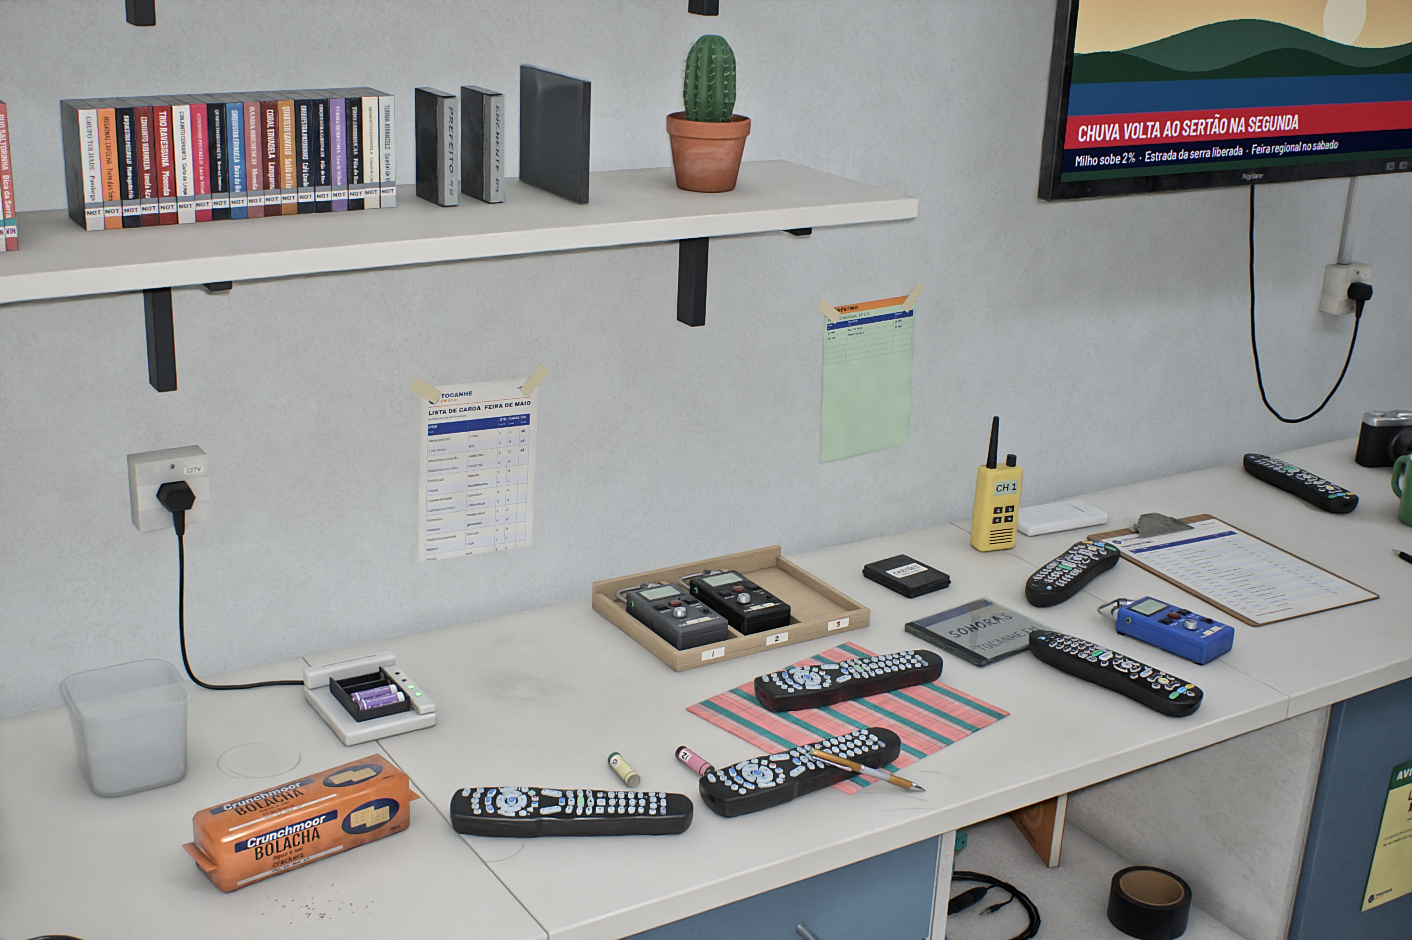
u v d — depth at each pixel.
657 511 2.147
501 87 1.858
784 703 1.822
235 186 1.601
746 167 1.992
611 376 2.049
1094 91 2.072
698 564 2.130
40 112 1.613
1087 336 2.459
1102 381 2.504
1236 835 2.175
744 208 1.757
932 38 2.147
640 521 2.138
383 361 1.884
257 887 1.490
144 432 1.765
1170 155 2.176
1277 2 2.195
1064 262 2.389
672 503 2.155
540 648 1.963
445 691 1.853
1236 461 2.728
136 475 1.739
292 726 1.765
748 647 1.964
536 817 1.574
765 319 2.144
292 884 1.496
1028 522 2.360
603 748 1.750
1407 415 2.682
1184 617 2.037
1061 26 2.028
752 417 2.181
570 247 1.643
